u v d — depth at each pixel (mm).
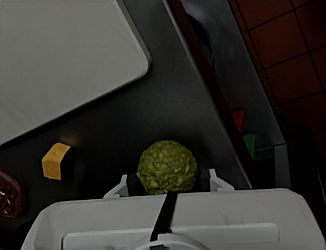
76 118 333
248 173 292
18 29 291
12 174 411
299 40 1014
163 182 257
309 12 973
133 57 262
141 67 264
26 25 286
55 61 292
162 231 184
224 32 843
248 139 901
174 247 176
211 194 231
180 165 259
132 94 296
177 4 267
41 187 402
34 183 404
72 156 360
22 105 331
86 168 360
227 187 249
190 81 270
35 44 292
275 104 1128
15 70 314
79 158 357
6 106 340
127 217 218
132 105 301
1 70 320
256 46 1066
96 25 262
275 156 879
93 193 374
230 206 217
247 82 879
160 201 230
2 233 480
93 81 287
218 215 210
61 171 344
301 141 1153
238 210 212
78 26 268
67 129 344
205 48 856
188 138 295
